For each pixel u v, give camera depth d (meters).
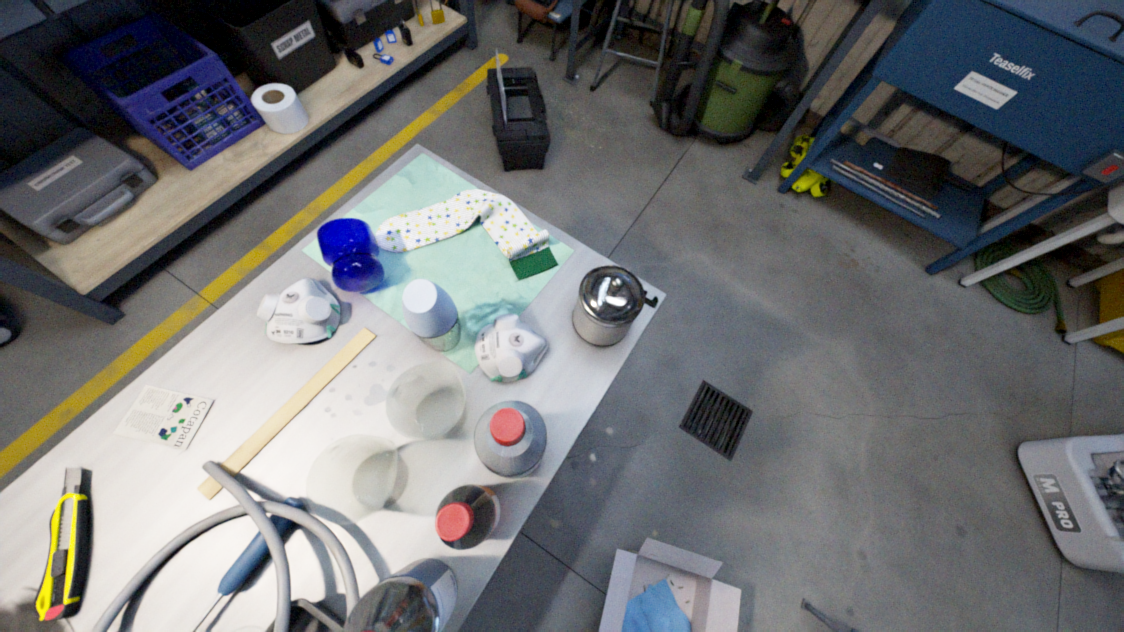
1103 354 1.789
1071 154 1.282
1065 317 1.849
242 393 0.587
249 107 1.503
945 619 1.294
